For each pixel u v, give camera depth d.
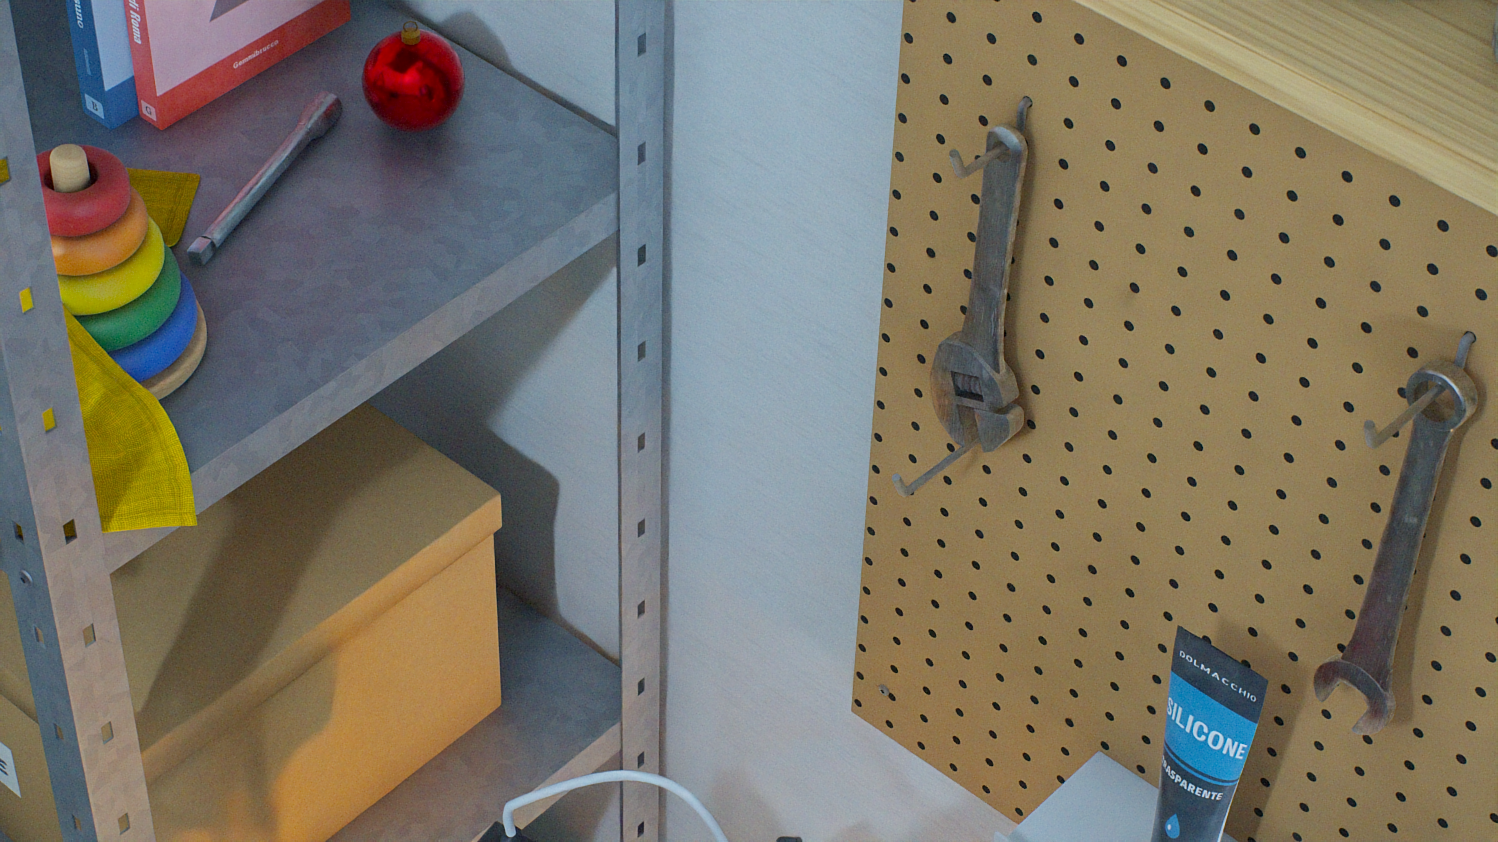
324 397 1.620
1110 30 1.439
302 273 1.680
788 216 1.722
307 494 1.921
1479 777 1.531
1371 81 1.123
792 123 1.676
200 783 1.833
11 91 1.332
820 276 1.730
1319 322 1.443
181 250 1.692
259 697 1.829
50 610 1.533
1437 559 1.471
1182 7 1.155
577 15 1.762
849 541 1.847
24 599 1.549
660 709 2.112
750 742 2.051
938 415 1.639
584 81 1.791
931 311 1.641
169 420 1.570
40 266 1.400
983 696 1.795
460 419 2.096
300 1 1.805
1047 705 1.755
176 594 1.857
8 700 1.844
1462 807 1.552
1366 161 1.370
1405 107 1.112
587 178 1.743
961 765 1.849
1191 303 1.497
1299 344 1.460
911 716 1.859
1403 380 1.425
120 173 1.551
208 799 1.848
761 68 1.670
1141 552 1.624
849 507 1.829
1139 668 1.677
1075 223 1.525
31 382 1.434
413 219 1.714
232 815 1.877
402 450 1.951
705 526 1.950
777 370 1.807
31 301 1.558
